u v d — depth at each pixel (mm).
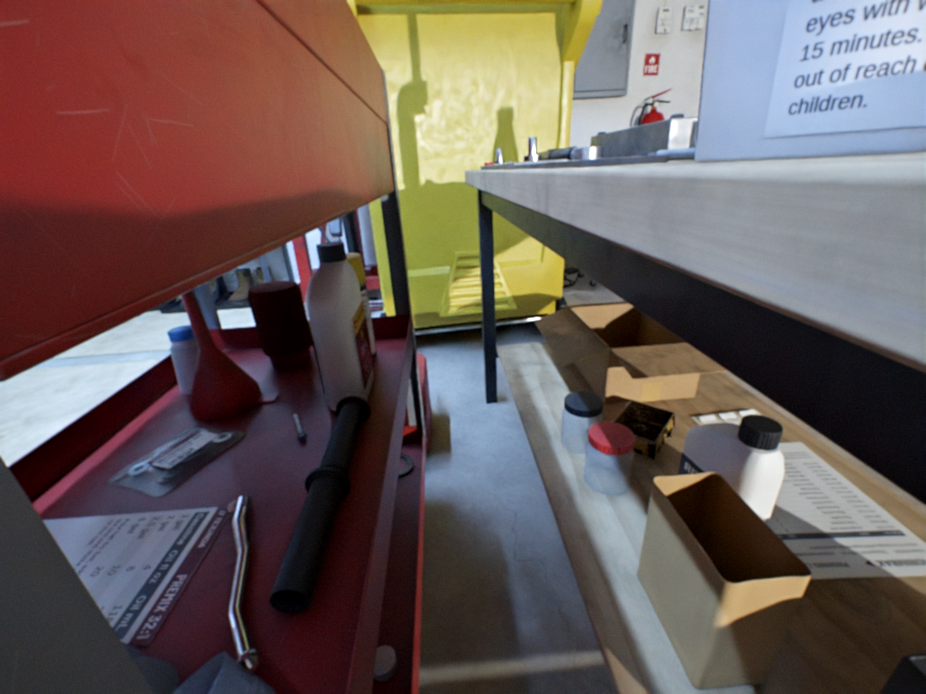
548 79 1406
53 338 76
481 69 1361
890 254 76
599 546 598
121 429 592
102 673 76
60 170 80
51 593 68
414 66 1327
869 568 543
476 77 1368
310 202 236
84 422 540
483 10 1296
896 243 75
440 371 1626
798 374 142
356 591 341
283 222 192
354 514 418
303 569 328
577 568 568
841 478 692
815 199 90
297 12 232
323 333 549
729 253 118
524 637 692
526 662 657
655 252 159
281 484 466
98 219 88
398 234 778
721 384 999
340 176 315
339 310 539
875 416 117
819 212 89
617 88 2485
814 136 144
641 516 644
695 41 2496
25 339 71
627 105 2614
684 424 858
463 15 1293
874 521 610
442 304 1631
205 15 137
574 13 1263
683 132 484
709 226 126
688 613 430
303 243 2253
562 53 1376
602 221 208
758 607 379
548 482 725
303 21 243
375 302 2363
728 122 166
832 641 466
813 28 134
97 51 91
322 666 290
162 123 111
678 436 823
